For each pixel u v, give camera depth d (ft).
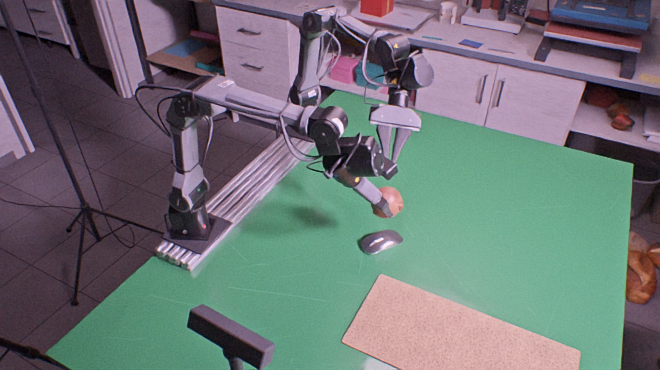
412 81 3.549
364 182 3.168
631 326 6.903
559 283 3.772
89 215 7.286
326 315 3.522
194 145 3.476
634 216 8.579
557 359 3.249
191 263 3.800
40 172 9.597
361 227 4.245
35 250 7.958
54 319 6.916
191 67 11.420
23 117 11.221
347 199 4.539
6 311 7.016
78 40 13.586
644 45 7.661
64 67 13.289
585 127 7.597
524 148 5.224
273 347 2.005
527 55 7.326
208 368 3.189
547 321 3.497
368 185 3.166
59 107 11.592
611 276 3.832
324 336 3.385
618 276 3.833
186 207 3.688
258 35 9.344
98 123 11.043
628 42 6.615
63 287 7.366
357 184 3.171
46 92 12.169
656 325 6.920
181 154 3.433
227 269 3.856
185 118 3.140
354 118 5.683
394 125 3.730
